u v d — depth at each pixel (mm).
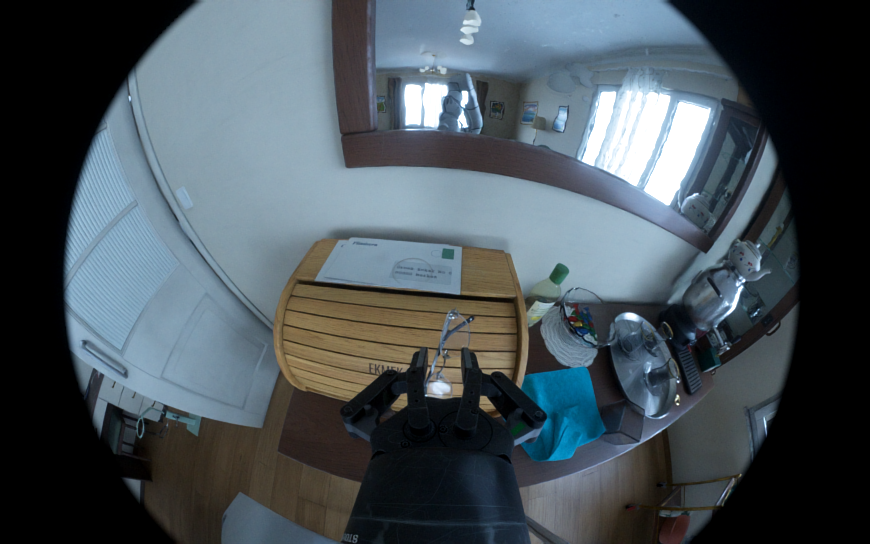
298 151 261
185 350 379
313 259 315
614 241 348
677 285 418
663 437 561
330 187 323
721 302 173
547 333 433
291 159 271
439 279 290
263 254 476
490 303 281
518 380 236
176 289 360
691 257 308
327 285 402
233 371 643
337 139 253
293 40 102
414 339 254
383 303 275
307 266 303
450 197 333
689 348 288
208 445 491
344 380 259
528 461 240
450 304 278
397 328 258
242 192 311
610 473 556
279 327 248
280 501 449
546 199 310
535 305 379
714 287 192
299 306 266
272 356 978
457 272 302
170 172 199
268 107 184
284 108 194
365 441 266
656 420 222
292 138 240
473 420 88
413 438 84
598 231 339
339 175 305
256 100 166
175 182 231
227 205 332
